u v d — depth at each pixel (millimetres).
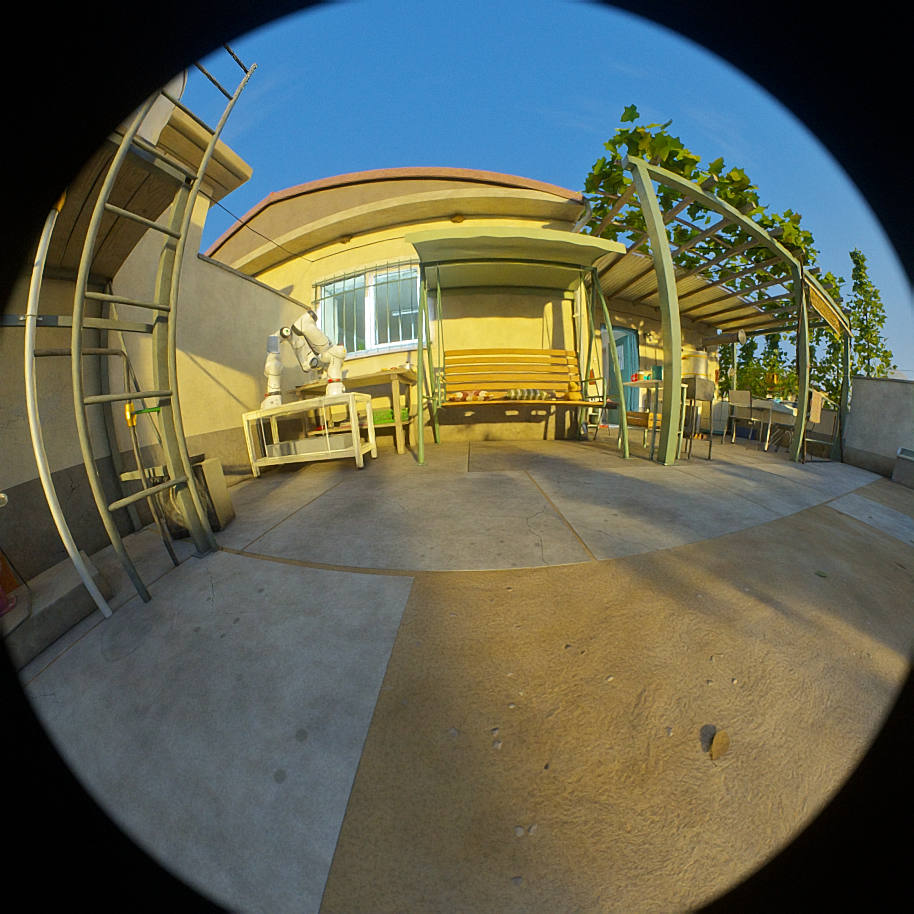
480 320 2190
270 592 429
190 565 455
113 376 396
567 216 1651
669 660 236
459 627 382
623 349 4083
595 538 622
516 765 157
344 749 166
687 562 441
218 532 678
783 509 519
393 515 855
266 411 1399
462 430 2549
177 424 419
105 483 410
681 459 1490
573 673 268
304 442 1561
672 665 226
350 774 137
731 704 124
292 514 872
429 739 195
